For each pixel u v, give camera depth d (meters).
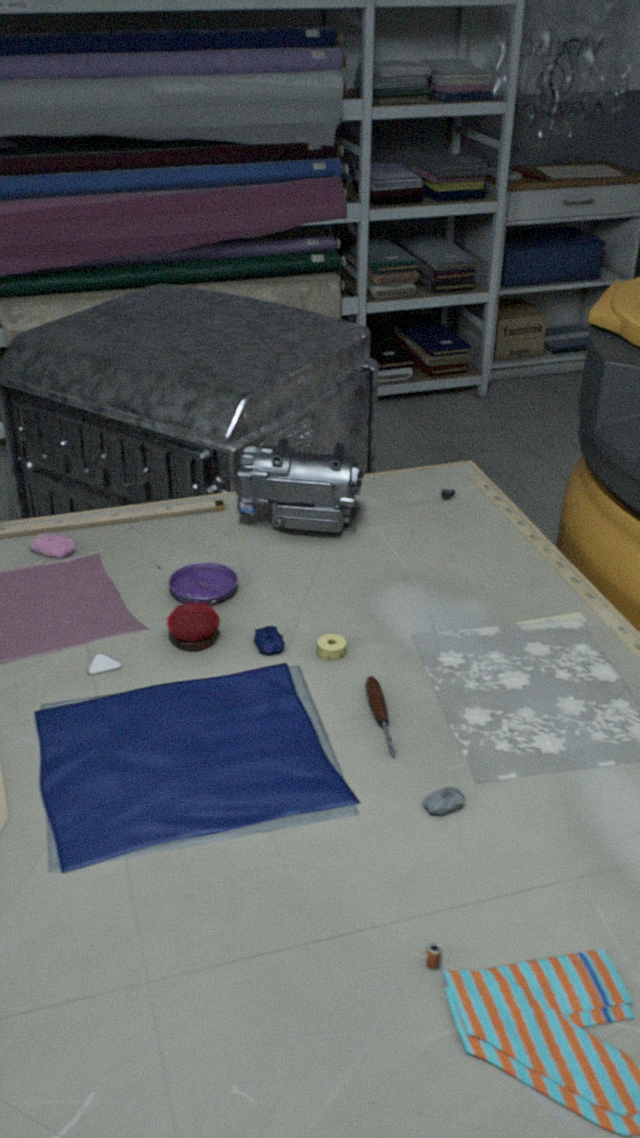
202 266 4.160
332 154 4.122
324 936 1.099
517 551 1.784
